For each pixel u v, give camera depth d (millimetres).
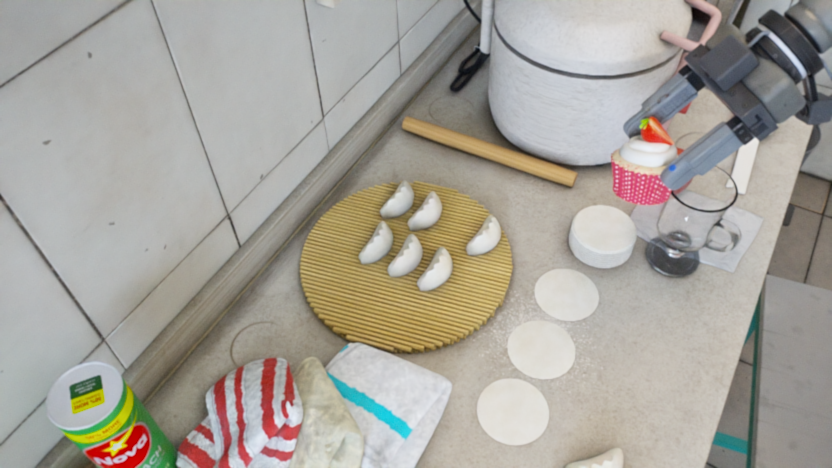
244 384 766
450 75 1178
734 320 853
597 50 867
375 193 990
